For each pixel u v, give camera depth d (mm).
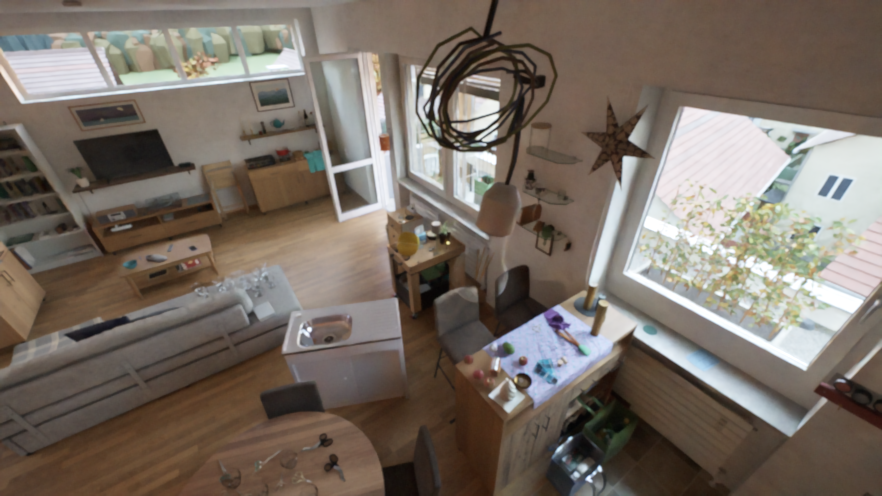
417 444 2187
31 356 3191
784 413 2046
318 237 5689
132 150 5121
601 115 2238
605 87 2156
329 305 4339
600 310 2278
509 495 2583
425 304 4062
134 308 4389
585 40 2161
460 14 2963
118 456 2892
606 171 2339
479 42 236
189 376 3353
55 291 4713
